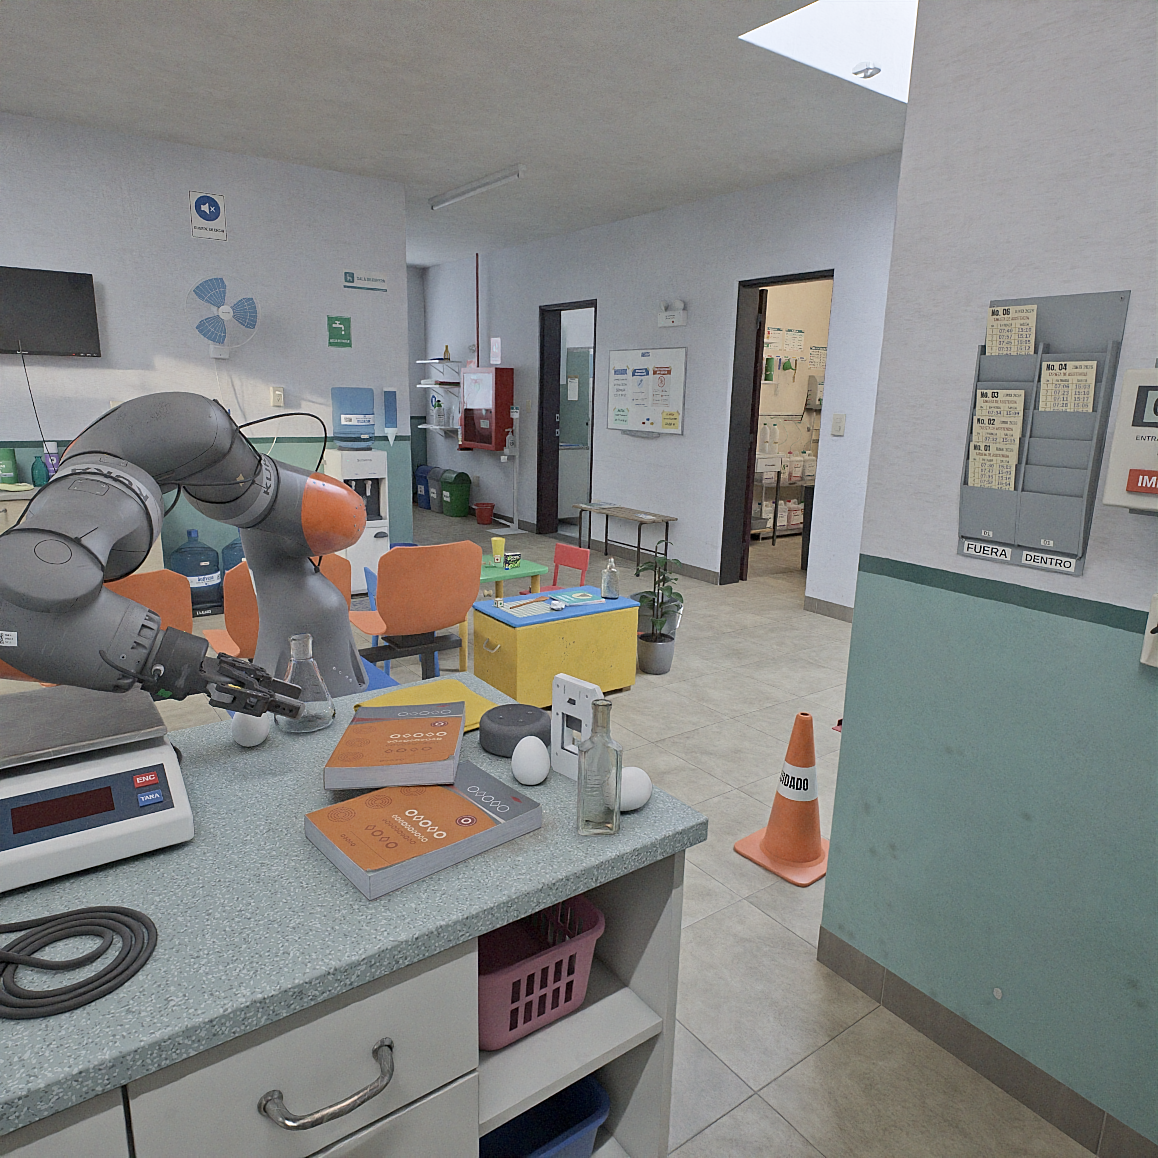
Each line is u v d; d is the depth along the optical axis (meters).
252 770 1.017
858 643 1.806
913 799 1.738
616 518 6.810
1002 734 1.562
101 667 0.835
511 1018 1.001
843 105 3.734
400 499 5.775
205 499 1.275
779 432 7.915
